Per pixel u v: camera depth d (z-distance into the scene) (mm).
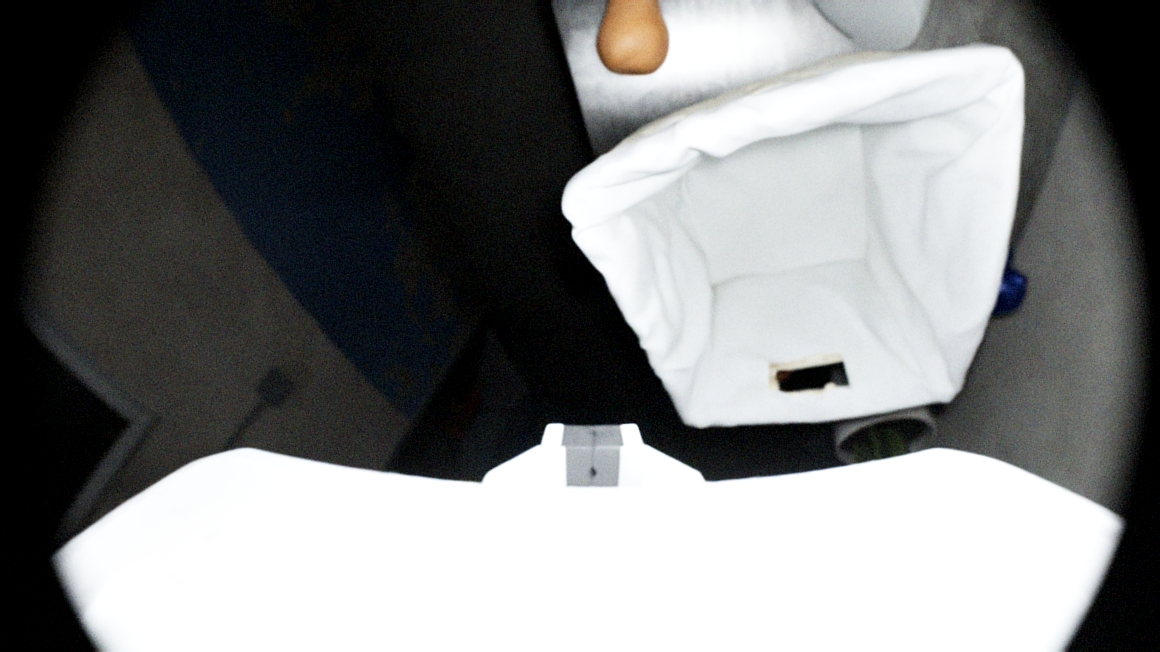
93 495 347
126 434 461
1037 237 195
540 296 1781
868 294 277
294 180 862
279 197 824
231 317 717
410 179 1339
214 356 670
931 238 168
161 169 477
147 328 494
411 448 2542
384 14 882
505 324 2049
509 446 2279
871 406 223
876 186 225
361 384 1166
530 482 72
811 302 316
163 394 530
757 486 56
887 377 219
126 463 430
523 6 816
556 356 2128
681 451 2372
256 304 790
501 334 2129
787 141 269
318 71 846
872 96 100
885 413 325
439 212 1526
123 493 394
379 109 1128
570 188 183
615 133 331
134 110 368
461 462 2616
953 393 180
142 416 509
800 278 339
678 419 2242
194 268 606
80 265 324
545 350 2117
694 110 227
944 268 165
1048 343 188
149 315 498
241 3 521
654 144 152
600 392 2277
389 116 1180
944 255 161
